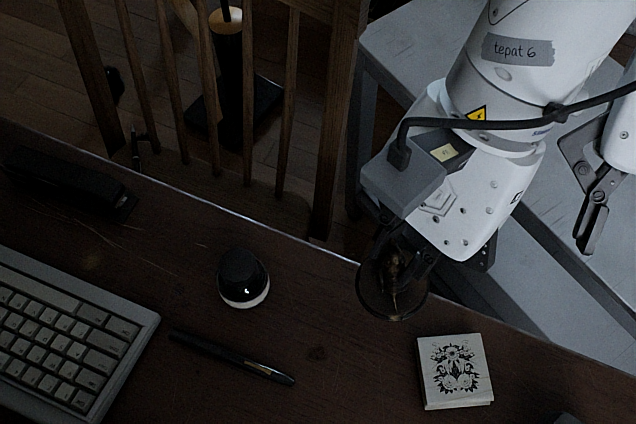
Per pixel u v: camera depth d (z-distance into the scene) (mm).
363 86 1072
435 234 441
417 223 448
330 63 760
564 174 869
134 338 603
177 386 597
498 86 348
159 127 1665
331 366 607
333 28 720
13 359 581
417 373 604
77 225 682
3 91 1724
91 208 686
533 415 585
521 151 381
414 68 963
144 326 606
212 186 1042
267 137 1651
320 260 663
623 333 1130
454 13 1022
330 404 589
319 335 622
